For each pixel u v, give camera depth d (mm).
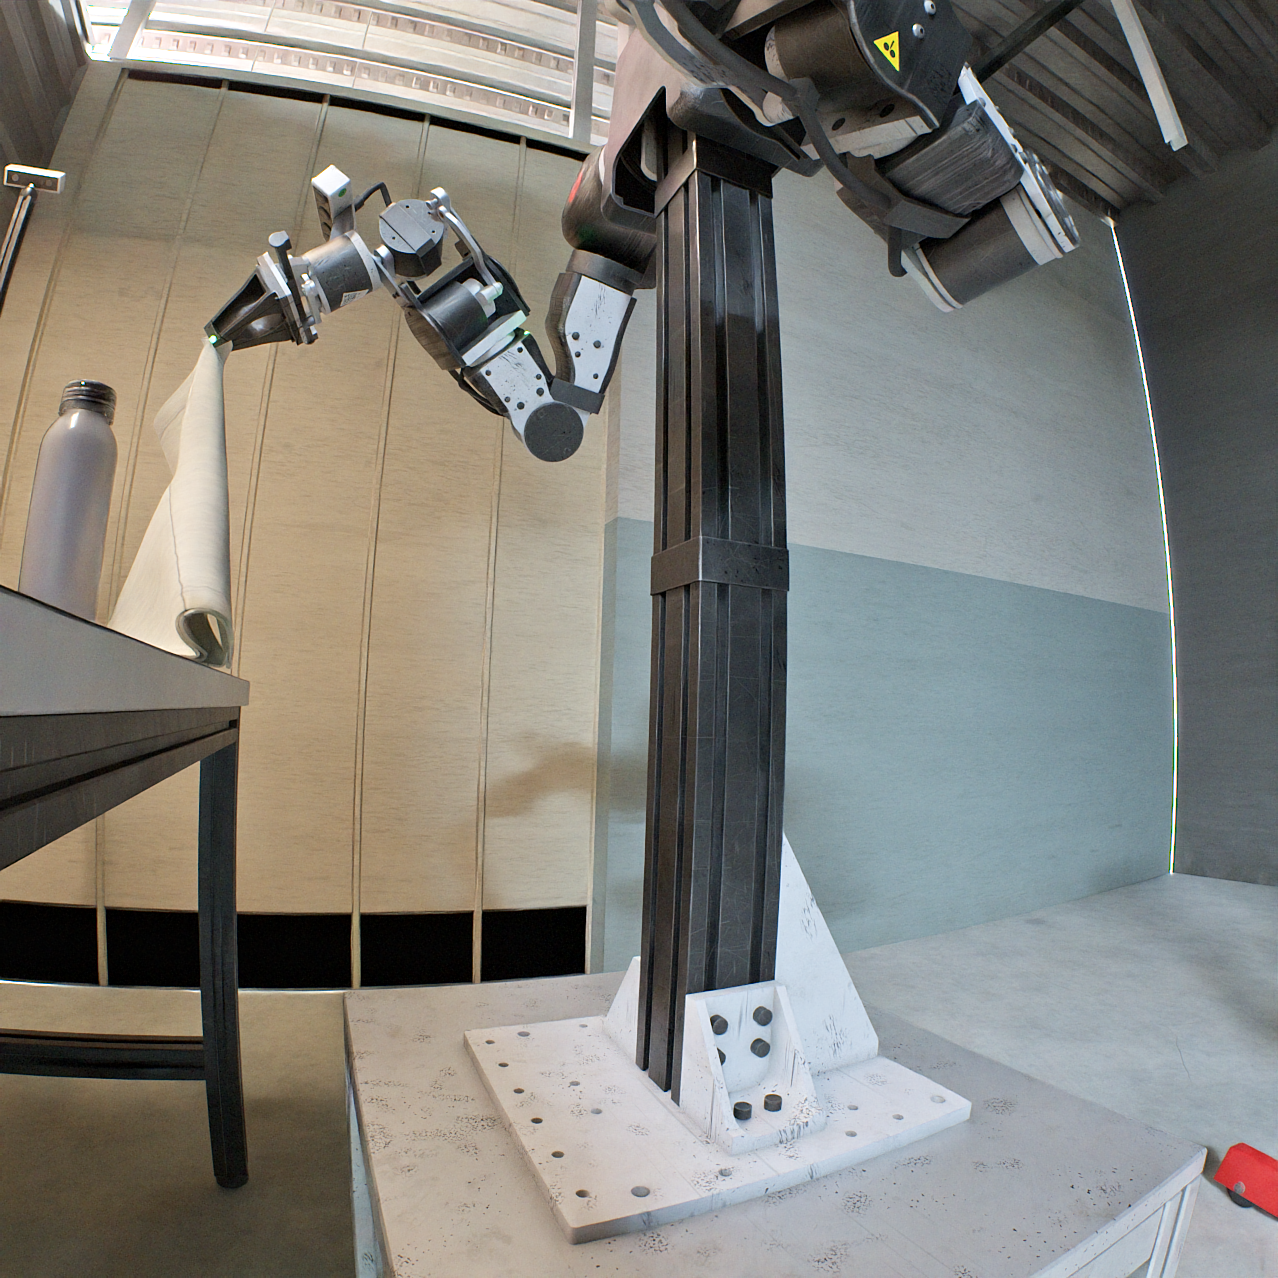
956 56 233
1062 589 2556
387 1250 248
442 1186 298
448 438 1831
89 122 1489
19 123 1238
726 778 396
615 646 1843
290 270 515
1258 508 2498
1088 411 2766
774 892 402
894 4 212
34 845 199
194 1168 849
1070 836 2476
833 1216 275
